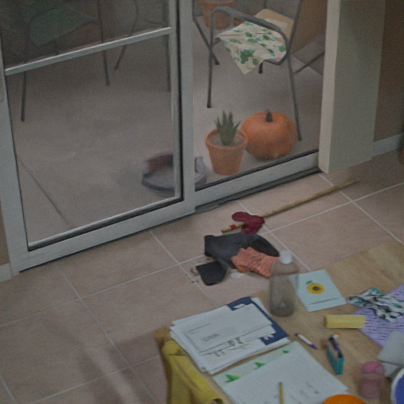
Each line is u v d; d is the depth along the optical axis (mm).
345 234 4568
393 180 4926
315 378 2781
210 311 3011
